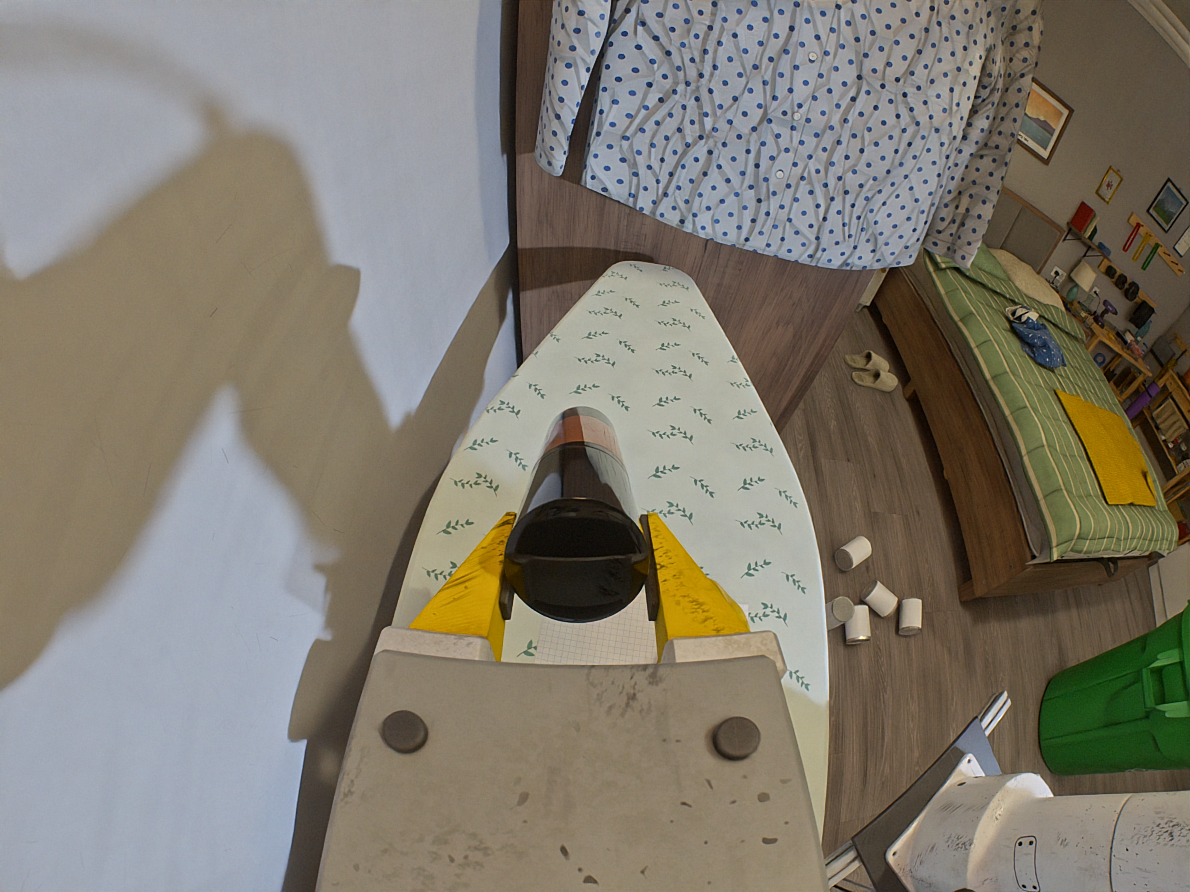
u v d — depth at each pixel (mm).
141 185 88
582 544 96
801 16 300
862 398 1797
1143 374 1823
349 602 342
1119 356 2112
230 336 176
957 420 1423
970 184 417
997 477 1158
